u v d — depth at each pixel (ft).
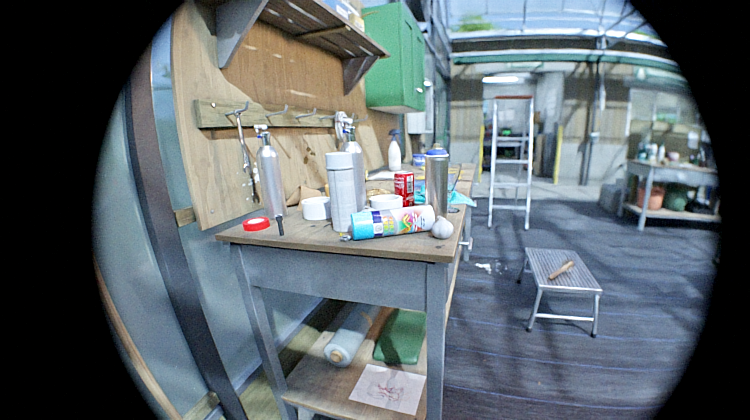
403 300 2.103
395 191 2.913
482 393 3.818
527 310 5.666
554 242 9.127
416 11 8.927
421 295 2.046
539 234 9.872
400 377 3.252
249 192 2.694
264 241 2.167
